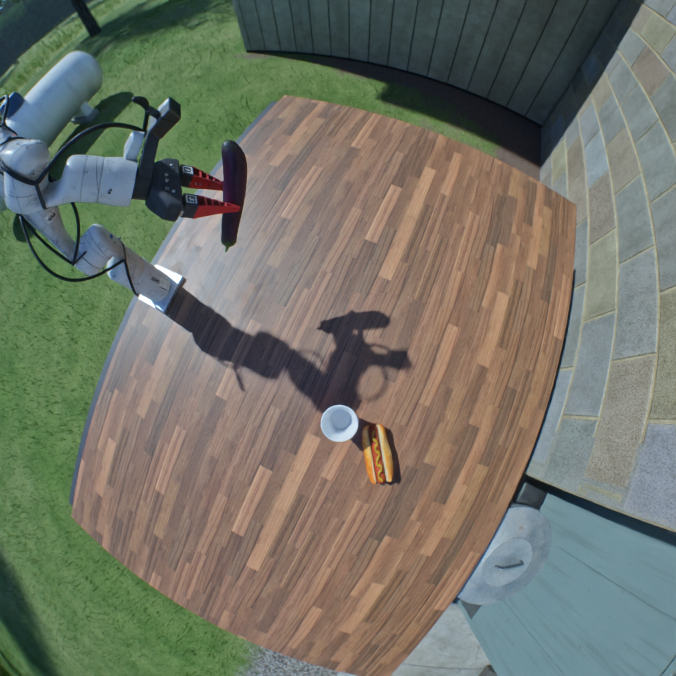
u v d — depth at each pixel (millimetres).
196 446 700
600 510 756
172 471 686
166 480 680
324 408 715
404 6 1347
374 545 641
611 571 522
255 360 742
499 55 1454
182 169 390
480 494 658
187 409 720
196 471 686
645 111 557
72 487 669
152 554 629
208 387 730
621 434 559
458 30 1398
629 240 724
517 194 830
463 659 1103
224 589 612
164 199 341
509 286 766
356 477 680
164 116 248
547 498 1116
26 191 200
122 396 728
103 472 681
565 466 740
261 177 855
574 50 1029
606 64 787
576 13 732
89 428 709
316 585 618
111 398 727
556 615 598
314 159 864
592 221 1003
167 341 757
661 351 497
